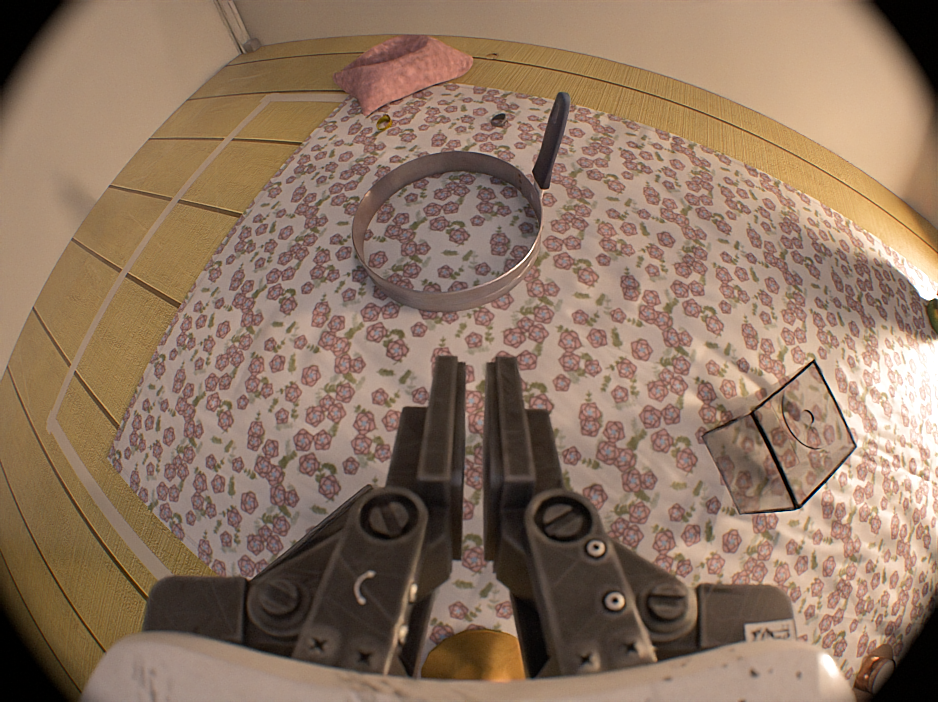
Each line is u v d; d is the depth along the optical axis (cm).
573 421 29.4
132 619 24.3
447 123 44.3
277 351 34.1
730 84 42.2
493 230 36.9
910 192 33.4
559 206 37.4
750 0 28.6
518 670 21.5
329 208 40.3
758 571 22.7
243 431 31.4
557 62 49.3
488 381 8.6
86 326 39.5
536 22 48.0
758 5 28.6
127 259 43.1
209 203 44.3
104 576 26.1
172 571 26.6
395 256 36.7
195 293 38.2
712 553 24.0
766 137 41.0
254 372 33.5
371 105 45.4
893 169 33.3
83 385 35.7
